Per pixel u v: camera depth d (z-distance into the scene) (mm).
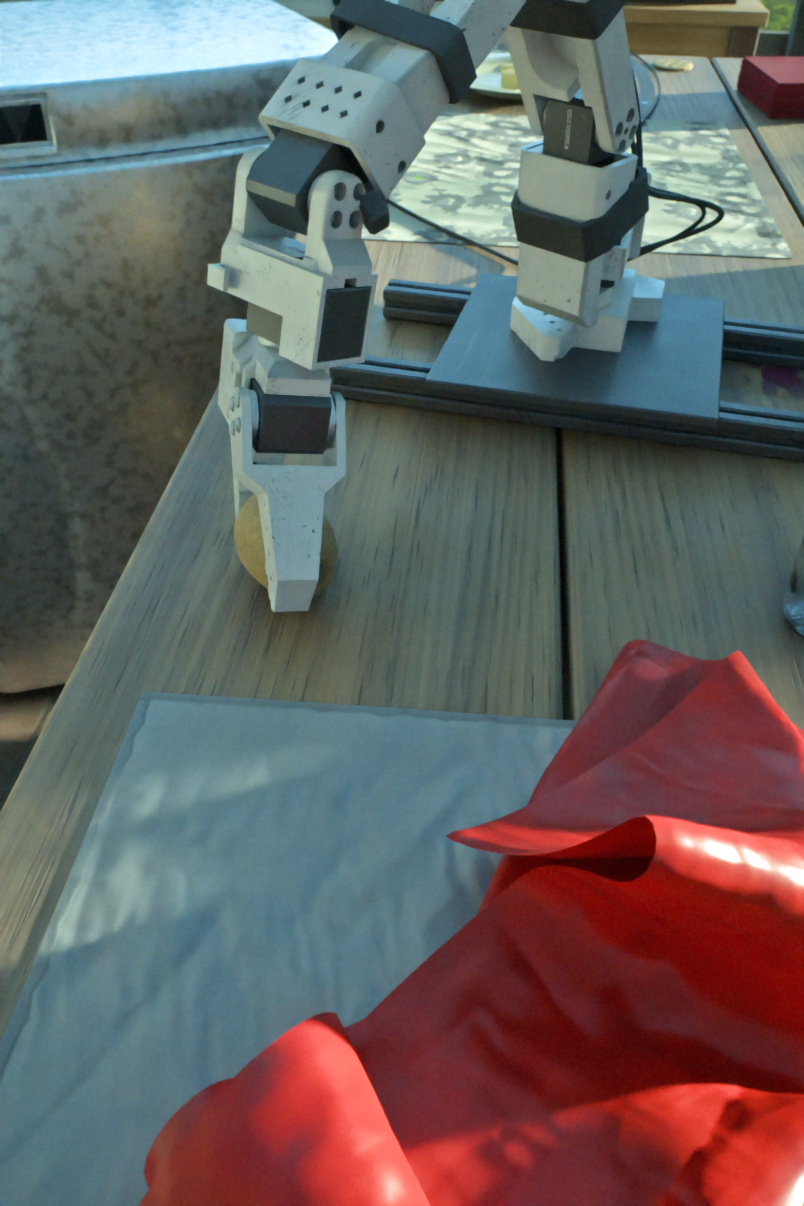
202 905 333
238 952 320
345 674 418
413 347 651
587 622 444
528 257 550
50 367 1403
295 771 377
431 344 654
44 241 1300
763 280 740
